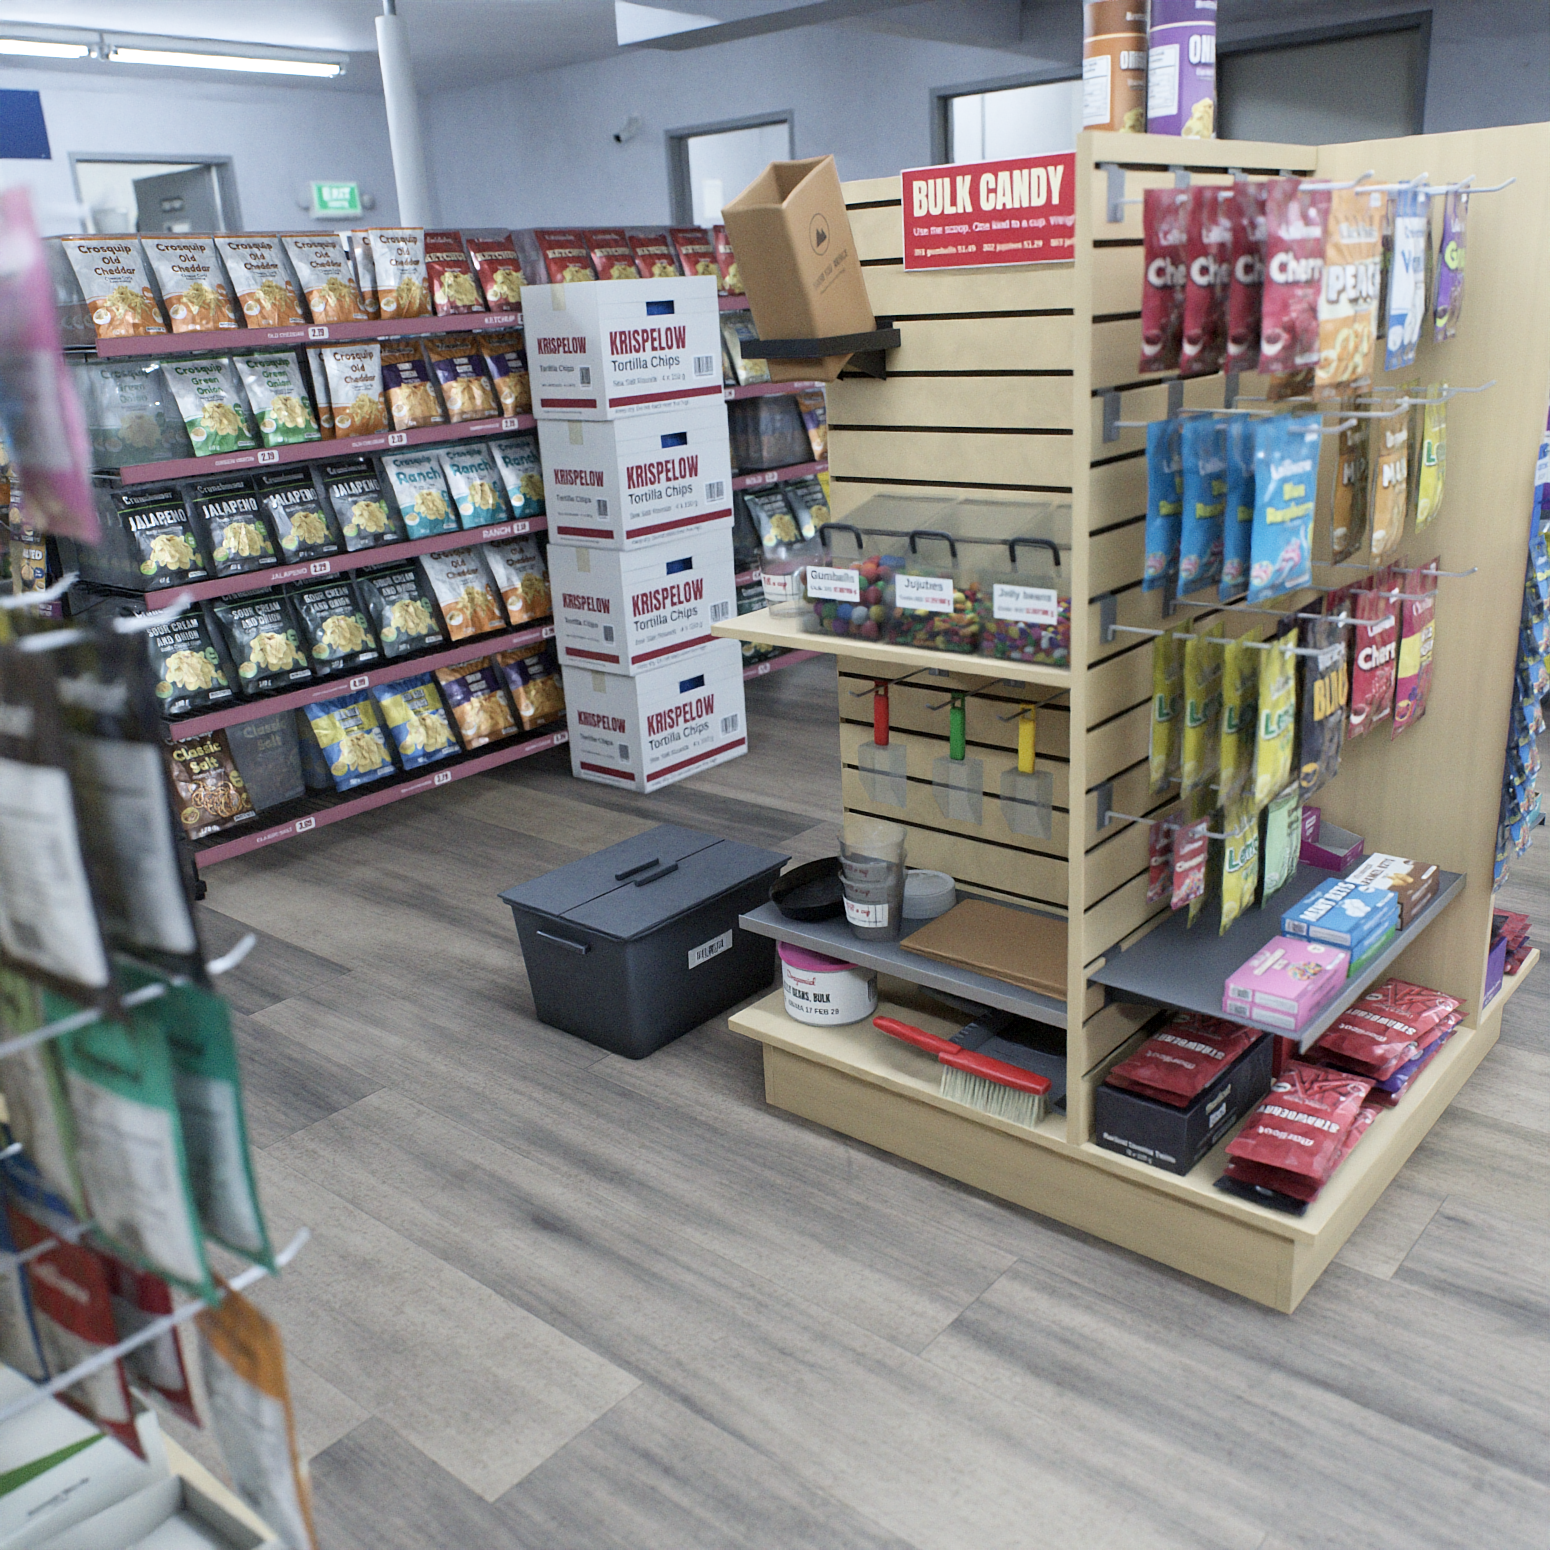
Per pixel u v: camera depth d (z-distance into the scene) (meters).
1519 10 5.294
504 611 3.937
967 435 2.052
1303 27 5.776
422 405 3.499
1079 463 1.614
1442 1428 1.600
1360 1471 1.550
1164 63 1.757
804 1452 1.619
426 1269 1.963
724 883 2.533
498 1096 2.380
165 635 3.199
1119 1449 1.597
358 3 6.271
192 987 0.905
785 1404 1.690
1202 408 1.793
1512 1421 1.604
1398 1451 1.573
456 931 3.014
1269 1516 1.501
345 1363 1.797
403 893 3.225
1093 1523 1.505
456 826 3.619
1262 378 1.909
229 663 3.365
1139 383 1.689
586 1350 1.795
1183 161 1.654
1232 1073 1.871
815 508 4.755
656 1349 1.790
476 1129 2.289
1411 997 2.060
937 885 2.303
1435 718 2.021
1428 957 2.121
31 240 0.749
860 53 7.092
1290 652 1.606
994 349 1.987
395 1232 2.046
